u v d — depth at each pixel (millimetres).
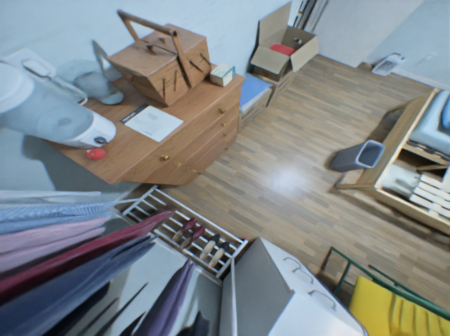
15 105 275
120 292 675
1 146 489
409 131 1189
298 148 1536
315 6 1659
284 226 1275
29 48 392
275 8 1022
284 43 1354
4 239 274
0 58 371
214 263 1040
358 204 1350
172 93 499
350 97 1784
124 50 418
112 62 409
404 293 698
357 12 1509
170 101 518
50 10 375
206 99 560
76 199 530
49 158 628
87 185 903
